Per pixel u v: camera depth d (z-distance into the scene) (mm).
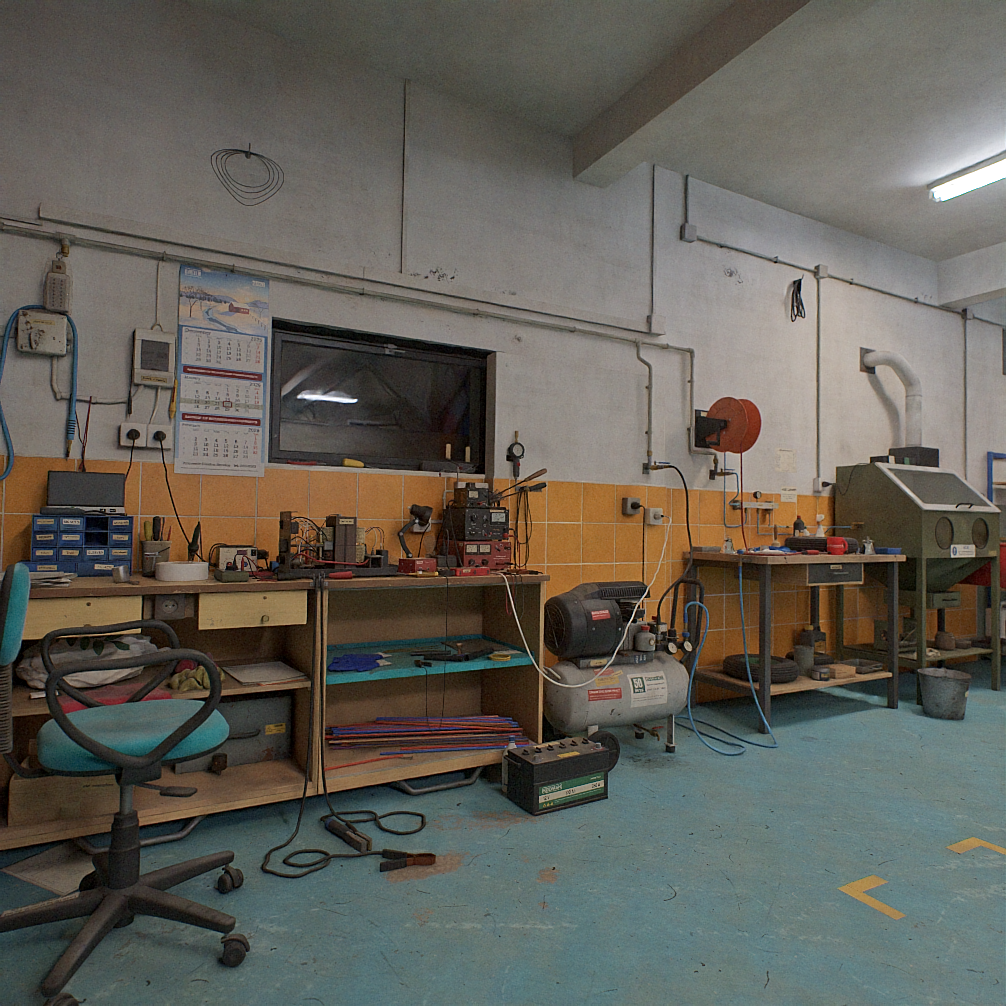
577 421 3412
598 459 3470
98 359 2510
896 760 2989
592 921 1744
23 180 2410
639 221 3757
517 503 3218
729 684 3541
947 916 1793
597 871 1994
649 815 2383
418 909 1784
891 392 4836
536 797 2367
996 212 4318
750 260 4172
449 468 3233
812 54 2901
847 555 3634
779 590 4232
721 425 3753
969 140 3523
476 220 3272
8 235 2387
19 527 2380
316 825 2262
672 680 3023
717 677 3656
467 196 3251
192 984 1484
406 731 2717
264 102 2810
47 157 2446
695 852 2120
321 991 1469
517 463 3167
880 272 4800
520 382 3257
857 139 3531
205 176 2697
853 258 4656
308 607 2411
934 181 3946
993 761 2997
